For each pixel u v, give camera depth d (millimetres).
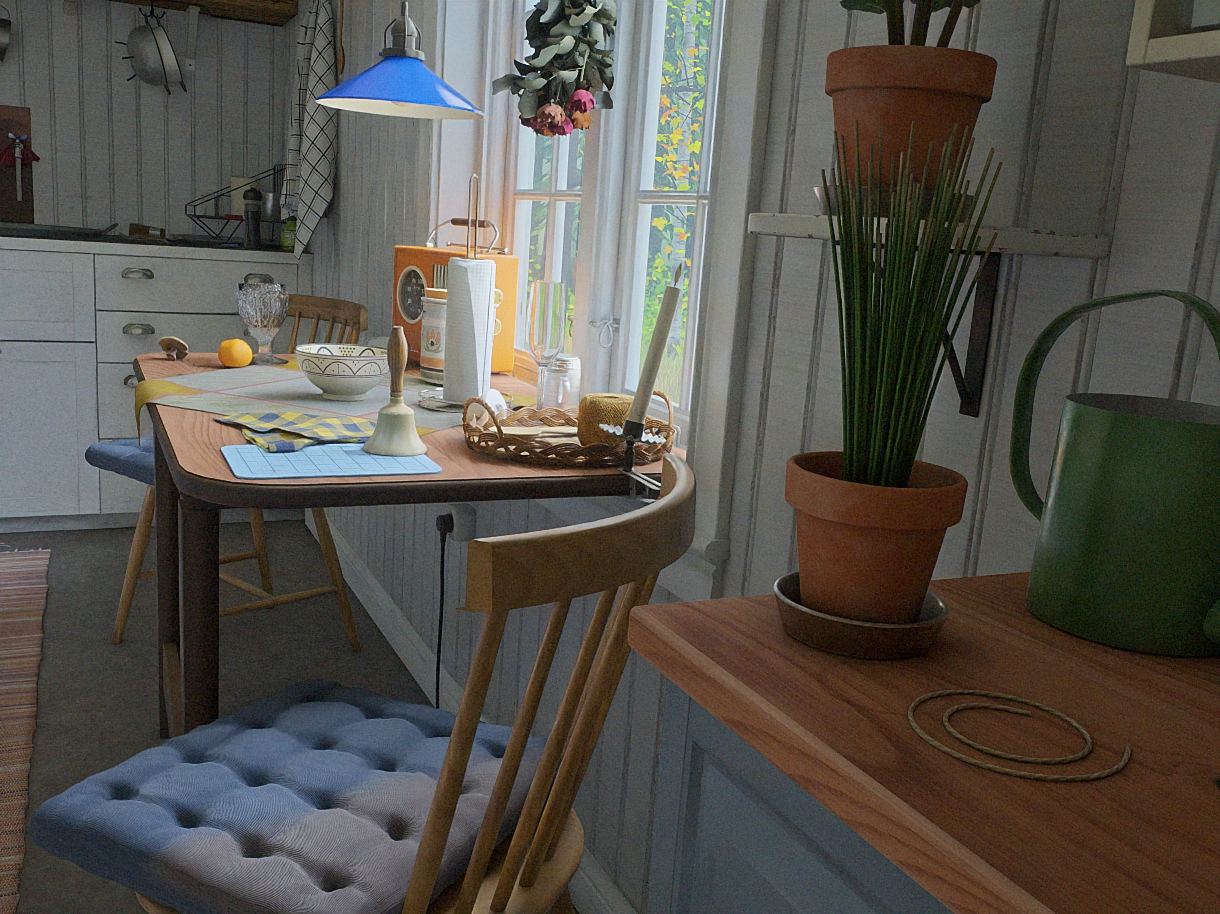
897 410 606
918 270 578
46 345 3385
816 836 539
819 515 605
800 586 649
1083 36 873
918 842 445
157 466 2118
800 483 615
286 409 1698
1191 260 794
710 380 1370
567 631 1829
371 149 2928
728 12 1309
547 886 1070
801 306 1220
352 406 1764
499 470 1397
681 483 1023
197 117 3967
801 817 550
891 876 489
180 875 968
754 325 1304
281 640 2795
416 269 2252
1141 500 643
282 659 2679
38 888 1742
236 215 3775
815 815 539
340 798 1088
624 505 1546
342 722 1240
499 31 2340
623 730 1649
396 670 2664
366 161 2972
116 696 2420
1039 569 704
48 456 3461
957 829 441
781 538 1266
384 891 953
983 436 981
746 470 1328
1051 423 911
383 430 1426
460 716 862
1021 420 784
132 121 3884
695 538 1377
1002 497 962
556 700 1881
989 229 803
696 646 615
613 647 988
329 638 2831
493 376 2218
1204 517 637
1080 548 669
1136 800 475
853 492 591
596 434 1509
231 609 2498
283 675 2589
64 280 3374
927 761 497
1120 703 579
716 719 621
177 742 1182
